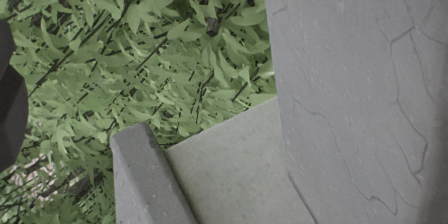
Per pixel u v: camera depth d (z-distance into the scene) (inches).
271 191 34.93
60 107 125.10
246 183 35.29
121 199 36.16
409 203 20.36
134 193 34.61
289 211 34.35
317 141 26.79
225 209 34.80
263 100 93.05
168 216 33.70
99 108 140.83
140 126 36.11
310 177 30.58
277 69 27.66
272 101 37.21
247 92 99.27
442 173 18.69
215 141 36.56
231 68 96.06
